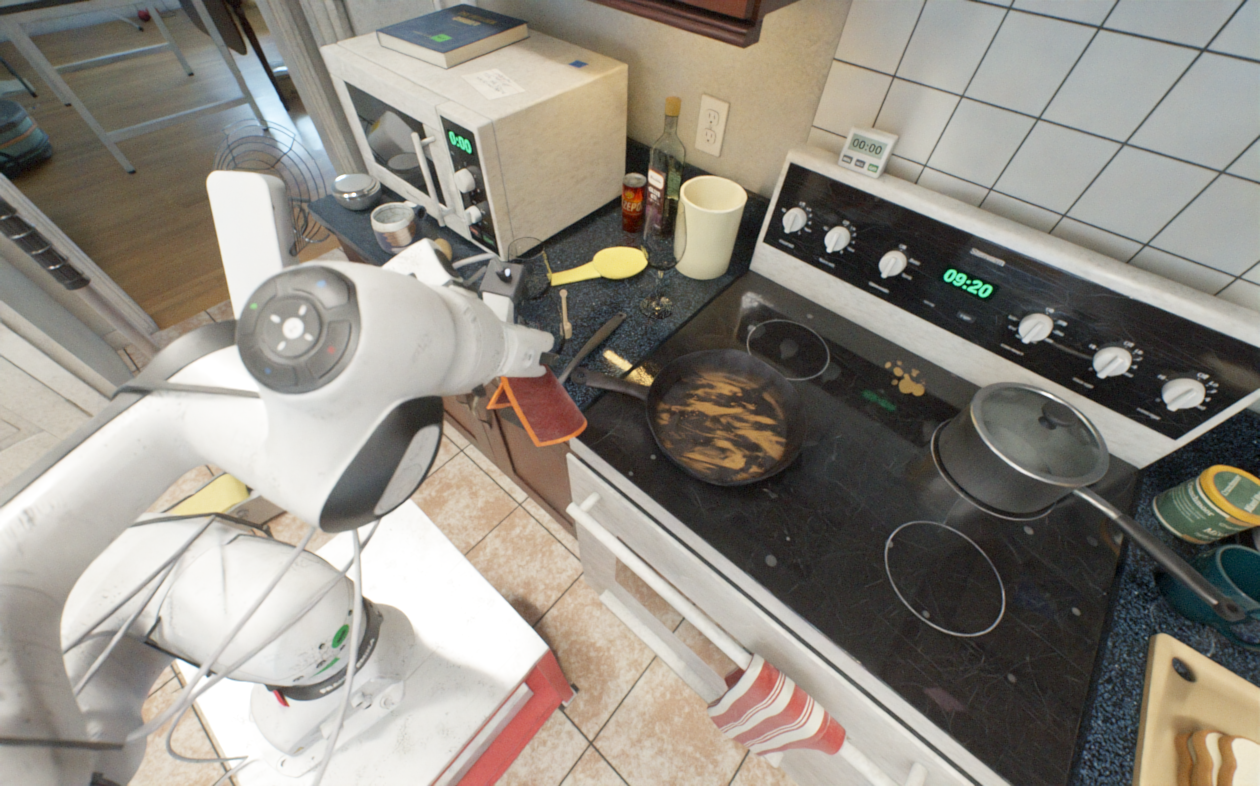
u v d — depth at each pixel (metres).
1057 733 0.562
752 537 0.696
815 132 0.913
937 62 0.736
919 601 0.648
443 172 0.973
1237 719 0.566
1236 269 0.658
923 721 0.592
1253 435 0.741
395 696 0.677
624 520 0.860
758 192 1.076
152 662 0.412
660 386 0.825
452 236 1.114
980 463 0.707
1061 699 0.583
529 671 0.717
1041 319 0.747
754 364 0.845
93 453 0.270
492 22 1.036
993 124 0.736
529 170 0.945
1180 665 0.610
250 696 0.628
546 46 1.039
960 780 0.596
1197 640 0.629
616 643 1.432
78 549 0.269
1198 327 0.650
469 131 0.827
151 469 0.296
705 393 0.847
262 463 0.289
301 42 1.966
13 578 0.238
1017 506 0.712
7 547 0.238
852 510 0.725
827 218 0.895
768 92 0.934
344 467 0.288
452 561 0.802
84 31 4.320
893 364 0.908
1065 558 0.689
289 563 0.329
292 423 0.264
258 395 0.294
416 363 0.290
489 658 0.717
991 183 0.781
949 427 0.782
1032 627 0.632
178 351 0.300
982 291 0.793
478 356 0.366
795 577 0.663
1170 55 0.588
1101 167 0.686
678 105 0.909
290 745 0.600
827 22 0.805
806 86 0.883
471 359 0.360
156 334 2.130
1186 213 0.658
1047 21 0.638
